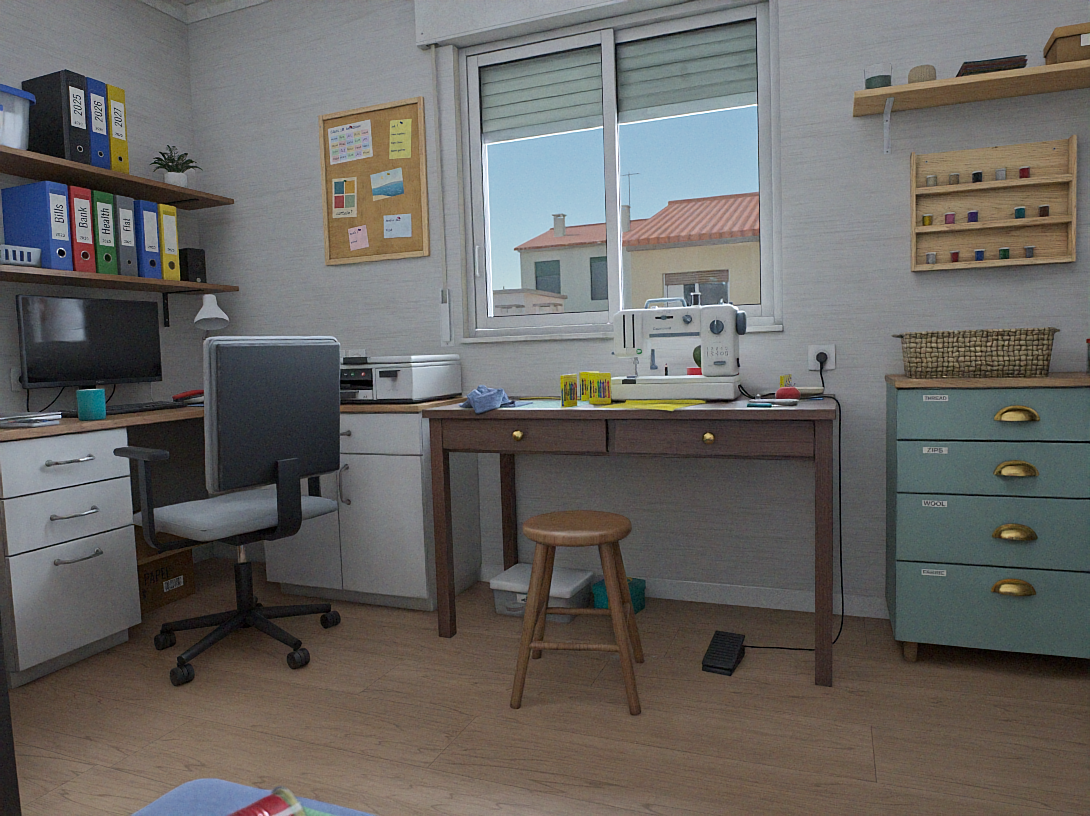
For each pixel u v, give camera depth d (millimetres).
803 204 2374
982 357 1933
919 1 2204
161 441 3083
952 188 2168
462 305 2865
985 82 2005
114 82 2928
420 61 2846
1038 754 1556
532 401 2458
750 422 1936
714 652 2069
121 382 2758
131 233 2731
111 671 2143
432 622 2478
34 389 2622
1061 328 2136
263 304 3224
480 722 1791
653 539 2649
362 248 2994
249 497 2355
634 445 2058
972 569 1928
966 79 2006
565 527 1906
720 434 1967
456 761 1620
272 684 2033
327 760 1637
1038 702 1780
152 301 2885
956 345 1953
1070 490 1831
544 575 2076
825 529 1884
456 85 2822
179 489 3230
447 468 2316
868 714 1761
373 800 1483
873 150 2285
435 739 1717
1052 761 1527
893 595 2062
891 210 2280
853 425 2371
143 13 3051
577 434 2118
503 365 2816
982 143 2174
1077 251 2106
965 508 1923
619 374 2648
